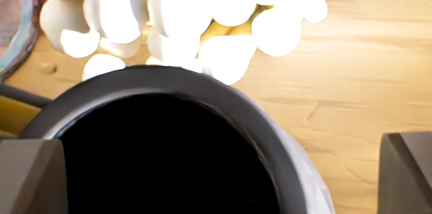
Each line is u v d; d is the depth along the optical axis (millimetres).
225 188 319
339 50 328
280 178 229
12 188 104
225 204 321
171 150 292
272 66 335
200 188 314
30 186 104
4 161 112
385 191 120
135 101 253
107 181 285
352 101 323
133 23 275
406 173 107
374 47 324
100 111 254
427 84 316
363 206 316
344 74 326
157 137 282
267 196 316
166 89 243
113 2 273
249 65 338
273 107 332
